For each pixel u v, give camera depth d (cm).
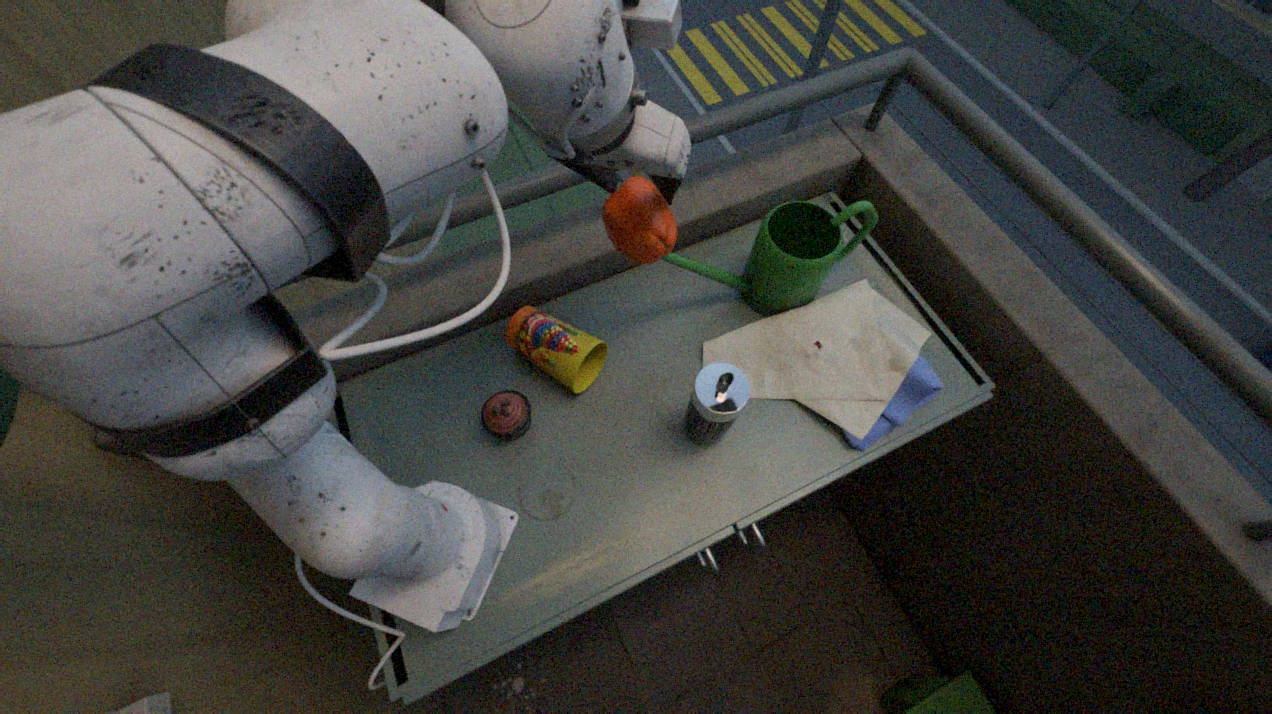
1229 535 57.1
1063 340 67.7
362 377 71.0
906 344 69.1
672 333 74.4
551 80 25.1
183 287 15.9
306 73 17.3
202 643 63.8
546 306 76.3
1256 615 55.8
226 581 71.8
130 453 64.2
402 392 70.1
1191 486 59.4
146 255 14.8
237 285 17.4
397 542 39.0
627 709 122.2
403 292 70.1
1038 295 70.8
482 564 55.3
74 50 87.8
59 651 48.2
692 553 61.5
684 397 70.1
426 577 51.7
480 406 69.3
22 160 13.4
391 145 19.2
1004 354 72.7
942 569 108.2
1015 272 72.5
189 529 69.2
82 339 14.7
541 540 61.8
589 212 76.6
